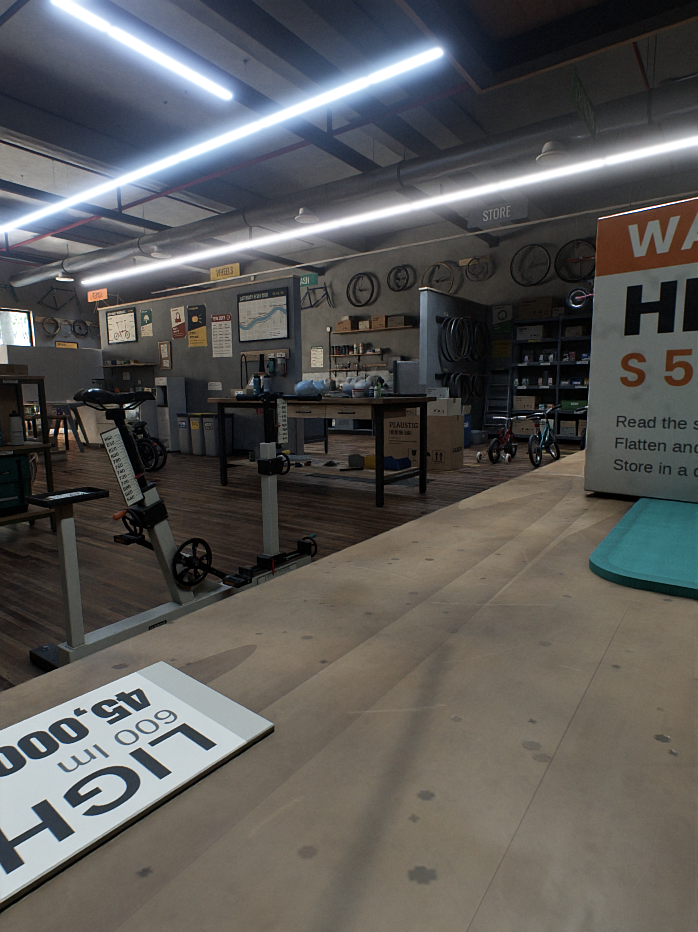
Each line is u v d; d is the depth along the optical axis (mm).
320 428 7799
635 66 5225
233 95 4608
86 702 127
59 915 77
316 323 12015
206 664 147
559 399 9205
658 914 76
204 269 12309
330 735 116
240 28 4124
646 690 132
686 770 105
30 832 90
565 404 8775
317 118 6161
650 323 327
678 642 157
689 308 313
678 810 95
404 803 97
